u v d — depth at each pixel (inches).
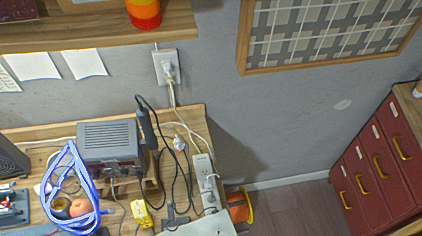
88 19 21.16
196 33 22.03
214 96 41.43
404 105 46.06
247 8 28.26
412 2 32.41
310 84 43.68
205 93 40.50
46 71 32.12
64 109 37.53
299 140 58.03
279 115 48.99
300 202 75.32
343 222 74.49
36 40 20.21
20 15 20.10
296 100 46.37
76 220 34.09
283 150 60.30
